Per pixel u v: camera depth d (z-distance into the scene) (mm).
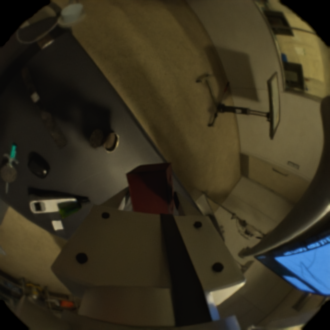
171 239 60
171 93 1197
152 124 1244
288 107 976
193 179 1994
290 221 110
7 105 88
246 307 1116
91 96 218
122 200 129
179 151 1594
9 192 153
